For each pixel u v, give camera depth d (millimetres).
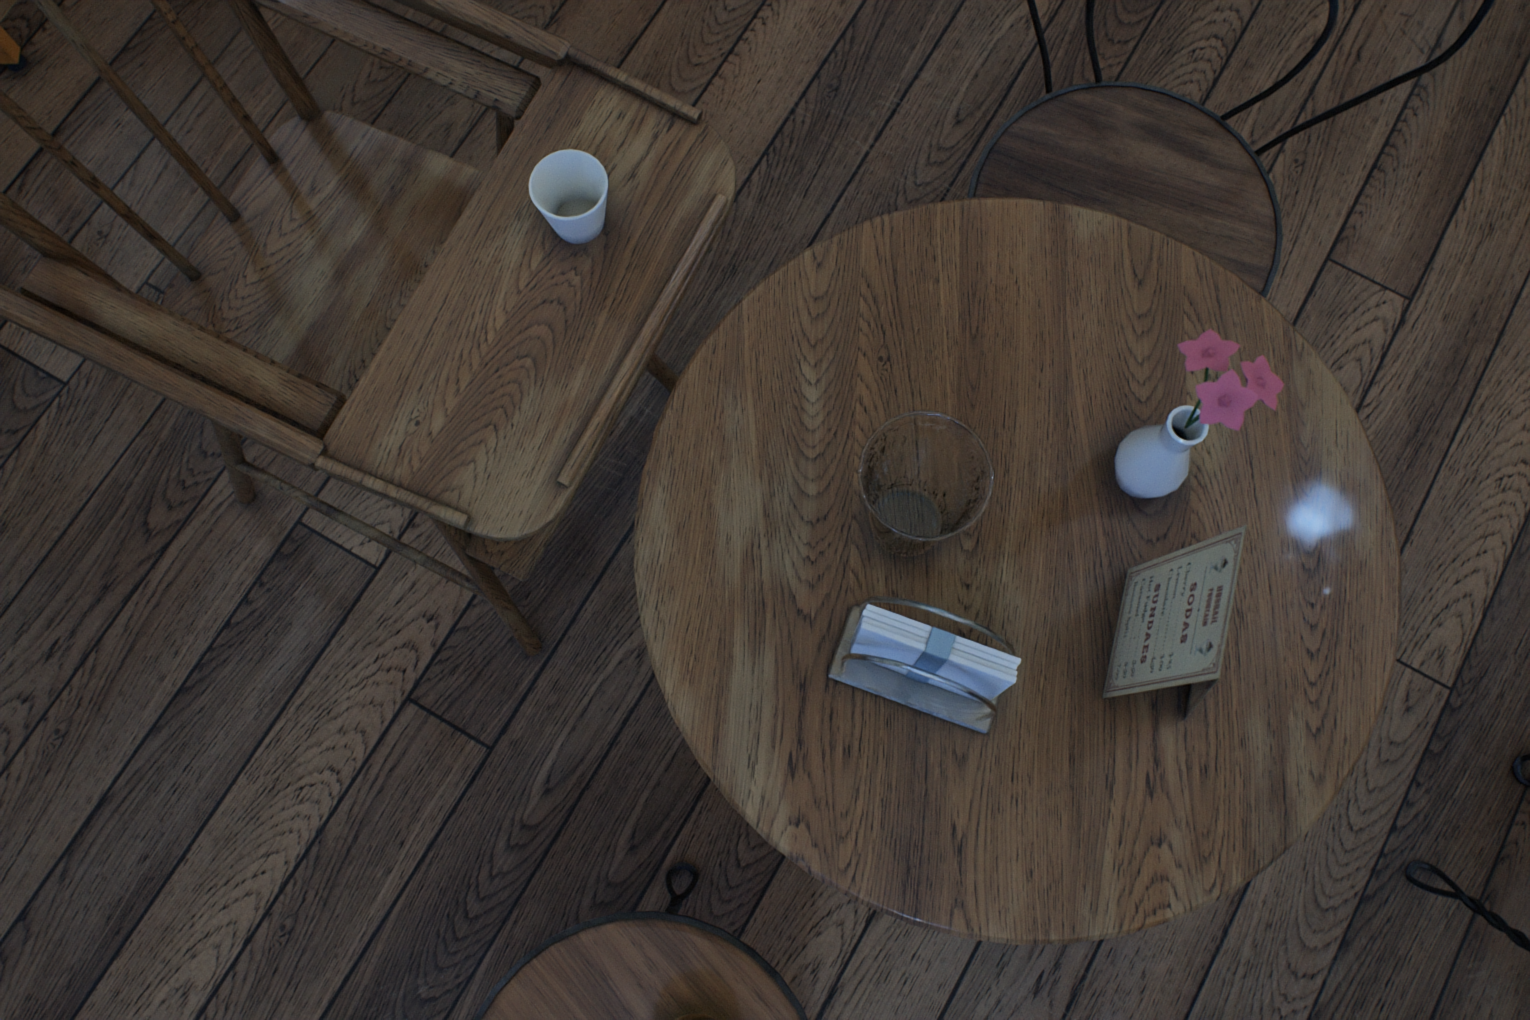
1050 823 955
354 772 1690
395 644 1735
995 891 942
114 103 1950
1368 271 1898
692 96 1964
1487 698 1731
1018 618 996
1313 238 1911
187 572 1759
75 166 1066
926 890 942
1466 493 1808
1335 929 1650
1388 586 1006
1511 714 1726
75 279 1075
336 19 1145
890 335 1058
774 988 1192
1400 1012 1624
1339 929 1650
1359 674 987
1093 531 1015
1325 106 1971
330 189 1289
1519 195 1934
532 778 1690
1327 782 965
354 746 1699
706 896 1653
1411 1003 1627
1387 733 1718
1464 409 1842
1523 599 1768
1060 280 1073
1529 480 1814
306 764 1692
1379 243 1910
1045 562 1008
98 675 1720
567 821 1676
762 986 1191
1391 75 1987
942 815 956
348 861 1660
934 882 943
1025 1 2015
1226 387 811
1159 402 1045
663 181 1083
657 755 1700
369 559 1766
